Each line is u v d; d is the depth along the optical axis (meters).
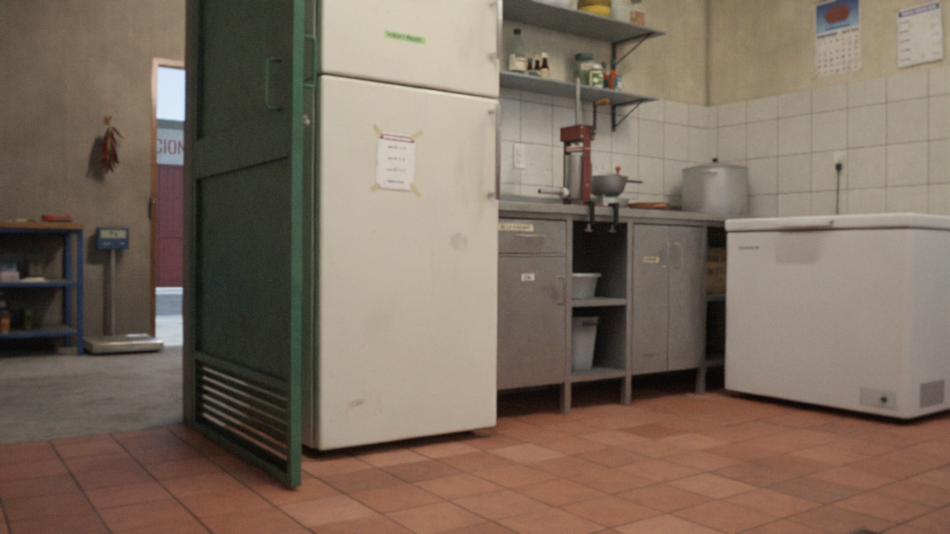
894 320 3.159
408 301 2.741
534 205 3.252
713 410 3.515
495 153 2.877
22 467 2.444
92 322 5.708
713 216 3.890
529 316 3.275
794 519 2.032
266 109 2.437
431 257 2.791
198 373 2.973
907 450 2.764
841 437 2.978
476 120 2.890
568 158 3.570
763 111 4.396
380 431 2.687
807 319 3.477
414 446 2.813
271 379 2.358
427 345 2.787
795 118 4.233
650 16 4.429
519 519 2.035
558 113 4.053
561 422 3.248
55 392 3.782
